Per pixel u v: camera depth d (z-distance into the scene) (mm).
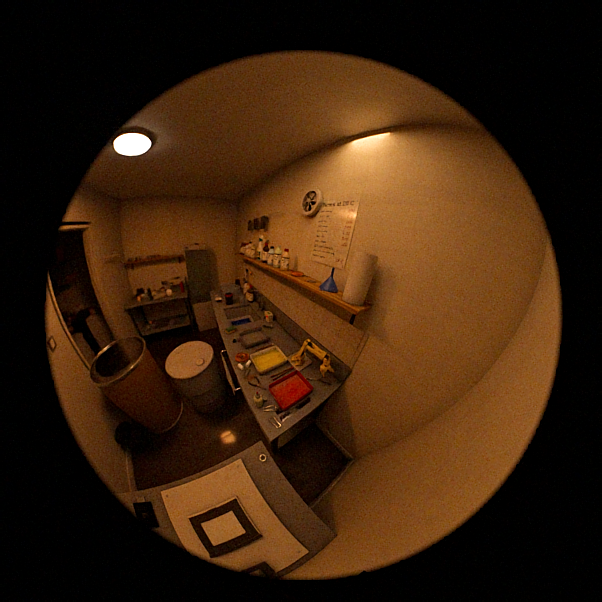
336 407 993
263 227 1237
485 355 260
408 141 254
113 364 456
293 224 956
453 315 358
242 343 1040
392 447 577
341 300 603
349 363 813
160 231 1333
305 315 1063
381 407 668
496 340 225
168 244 1515
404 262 473
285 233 1058
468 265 282
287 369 903
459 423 253
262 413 614
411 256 444
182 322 1920
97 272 531
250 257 1467
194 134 321
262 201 1264
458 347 350
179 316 2031
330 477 811
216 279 2379
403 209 408
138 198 840
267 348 1002
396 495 226
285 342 1173
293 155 684
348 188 557
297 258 1006
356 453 887
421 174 294
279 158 731
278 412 637
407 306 502
